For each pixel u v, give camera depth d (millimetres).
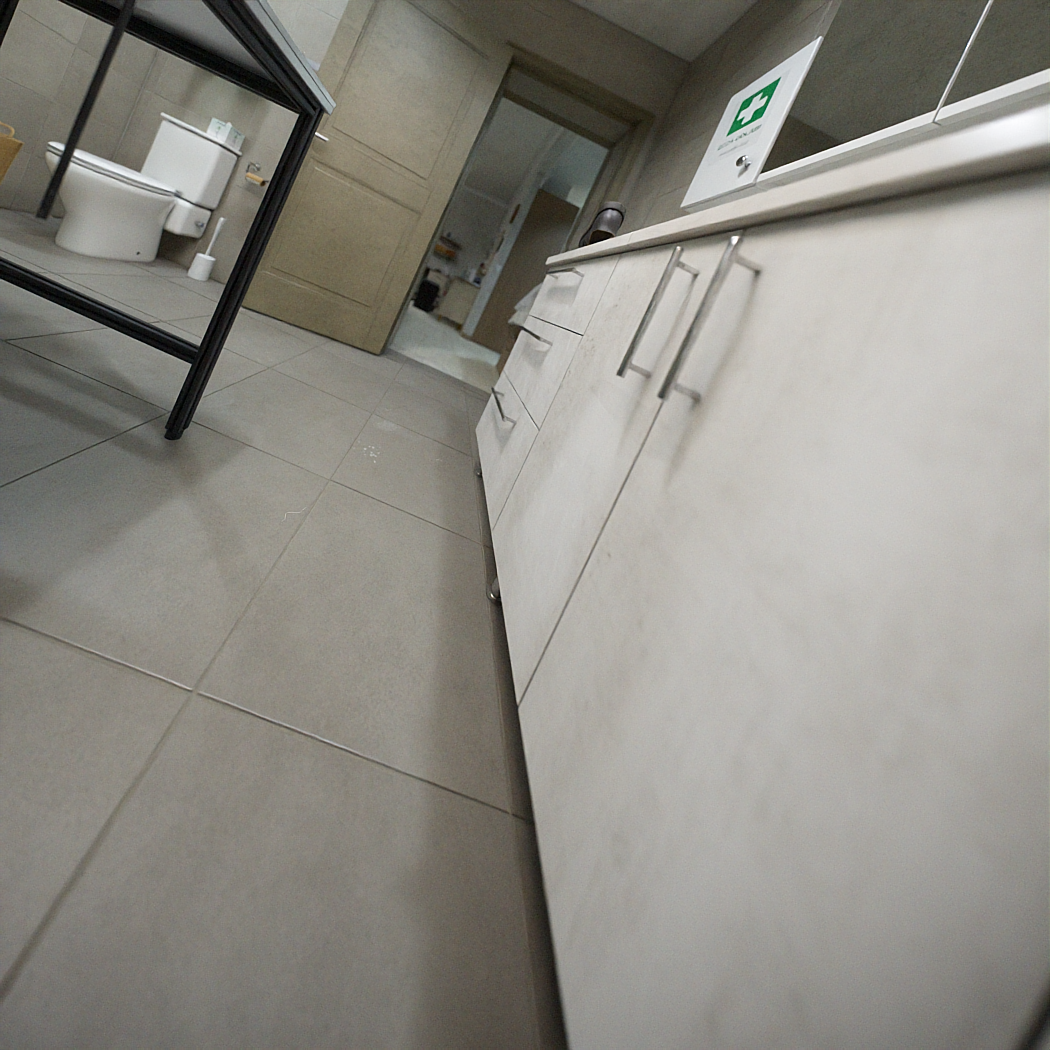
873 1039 143
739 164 977
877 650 185
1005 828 137
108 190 1451
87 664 392
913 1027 137
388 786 405
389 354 2192
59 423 671
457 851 382
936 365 210
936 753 157
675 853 228
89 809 311
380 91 1821
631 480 410
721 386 348
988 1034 125
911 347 224
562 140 3528
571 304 864
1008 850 134
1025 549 158
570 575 440
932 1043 133
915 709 167
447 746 465
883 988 146
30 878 273
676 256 451
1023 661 147
